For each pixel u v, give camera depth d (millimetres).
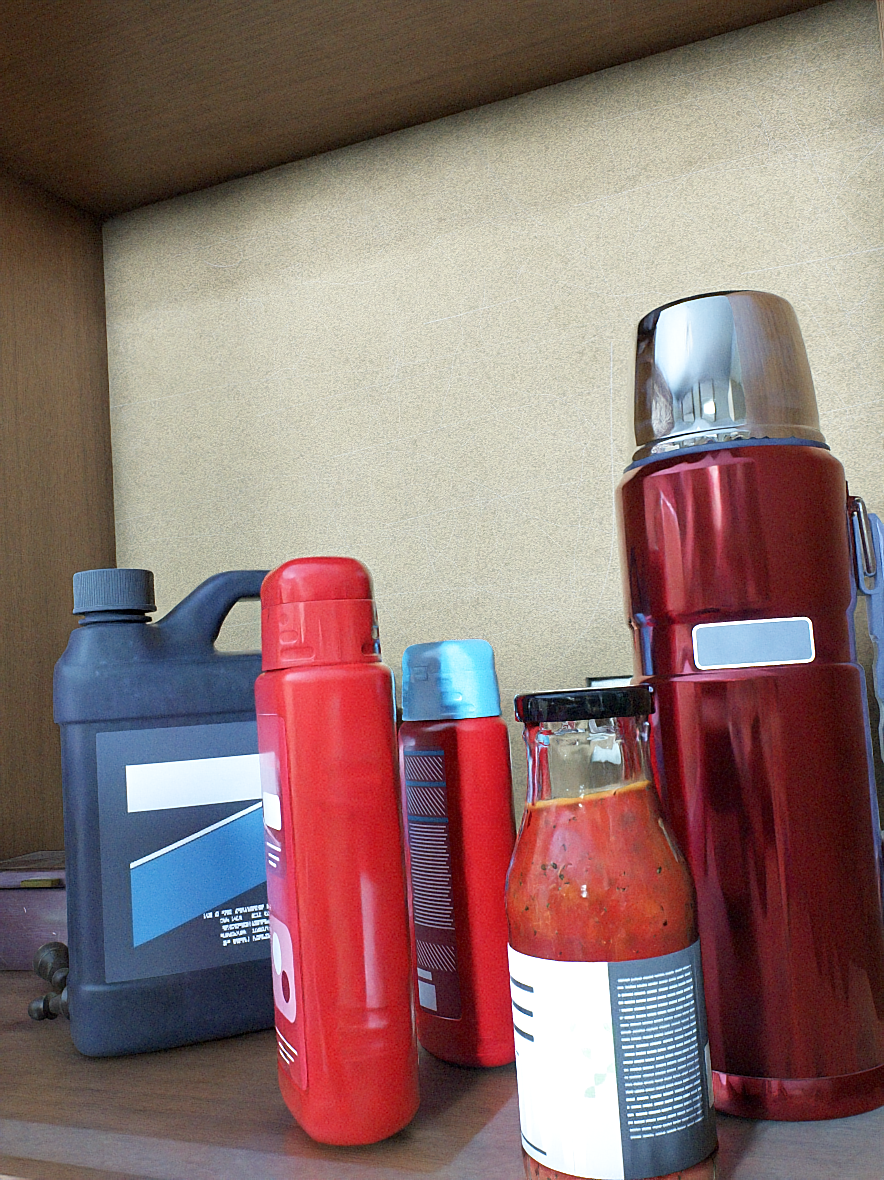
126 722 526
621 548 452
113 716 523
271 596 428
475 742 477
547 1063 325
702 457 418
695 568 416
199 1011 523
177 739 533
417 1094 408
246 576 578
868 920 406
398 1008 405
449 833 477
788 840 399
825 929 397
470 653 486
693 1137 321
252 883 540
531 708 341
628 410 460
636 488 437
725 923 405
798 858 399
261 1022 537
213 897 532
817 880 399
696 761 413
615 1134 315
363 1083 395
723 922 405
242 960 534
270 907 437
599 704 332
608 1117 315
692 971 329
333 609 417
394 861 411
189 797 532
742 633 409
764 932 398
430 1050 484
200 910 528
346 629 418
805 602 409
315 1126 395
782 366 427
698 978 333
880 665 437
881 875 417
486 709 483
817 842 400
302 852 402
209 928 529
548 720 336
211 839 534
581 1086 318
